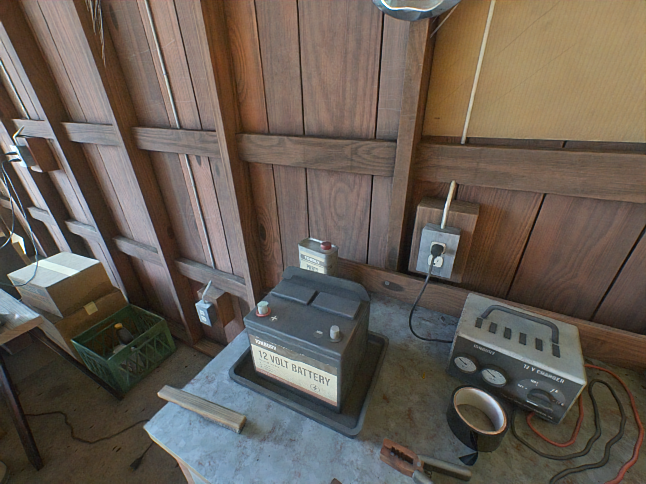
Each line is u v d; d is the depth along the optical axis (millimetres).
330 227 982
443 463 452
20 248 2422
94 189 1654
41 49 1341
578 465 470
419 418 538
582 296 703
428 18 537
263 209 1101
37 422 1432
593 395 574
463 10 575
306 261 825
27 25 1305
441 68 632
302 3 719
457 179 679
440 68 633
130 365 1598
